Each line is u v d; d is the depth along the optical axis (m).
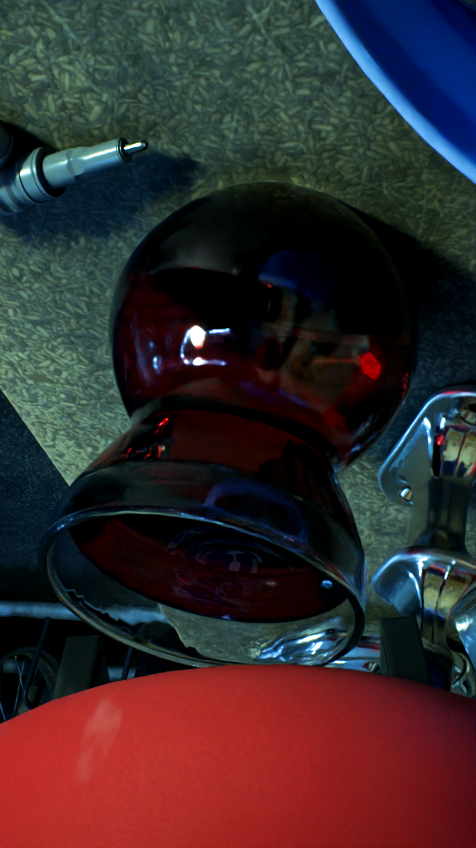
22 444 2.008
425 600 0.243
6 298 0.265
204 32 0.194
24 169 0.218
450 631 0.351
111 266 0.248
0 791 0.089
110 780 0.086
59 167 0.216
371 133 0.204
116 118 0.214
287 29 0.190
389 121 0.201
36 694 2.469
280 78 0.199
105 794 0.085
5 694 2.695
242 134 0.211
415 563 0.243
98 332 0.268
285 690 0.095
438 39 0.165
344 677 0.098
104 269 0.249
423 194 0.213
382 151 0.207
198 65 0.200
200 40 0.196
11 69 0.210
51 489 2.114
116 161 0.212
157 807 0.082
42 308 0.265
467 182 0.208
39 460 2.039
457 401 0.255
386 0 0.160
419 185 0.211
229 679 0.097
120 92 0.209
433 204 0.214
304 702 0.093
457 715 0.095
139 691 0.097
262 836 0.078
